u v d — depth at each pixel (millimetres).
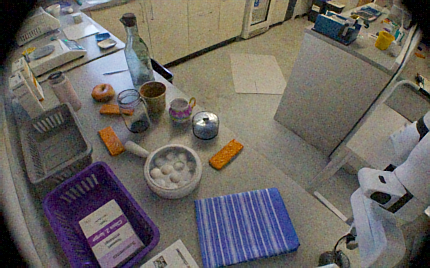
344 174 1688
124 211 496
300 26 3694
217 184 563
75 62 898
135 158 597
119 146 602
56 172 469
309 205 541
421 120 557
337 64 1310
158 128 675
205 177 574
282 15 3431
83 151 595
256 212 511
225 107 2107
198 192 545
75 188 475
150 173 541
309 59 1441
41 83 807
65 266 382
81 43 1017
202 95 2202
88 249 430
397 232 303
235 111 2080
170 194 494
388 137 683
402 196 278
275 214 508
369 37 1339
